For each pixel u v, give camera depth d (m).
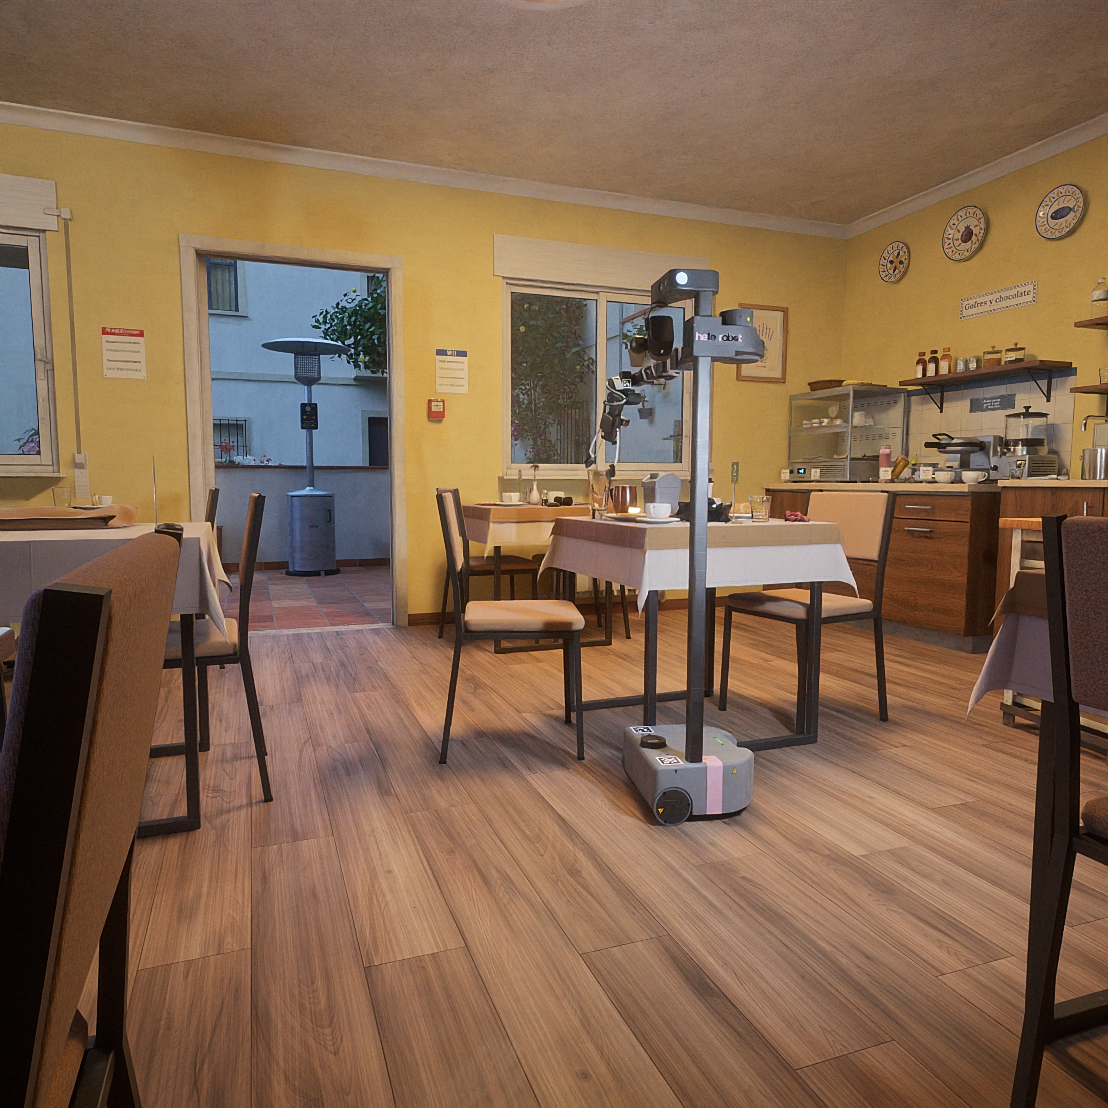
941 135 4.204
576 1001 1.372
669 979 1.433
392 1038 1.281
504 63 3.480
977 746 2.698
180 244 4.244
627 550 2.495
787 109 3.905
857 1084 1.190
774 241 5.535
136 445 4.262
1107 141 4.023
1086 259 4.132
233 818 2.105
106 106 3.914
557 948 1.525
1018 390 4.502
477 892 1.730
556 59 3.446
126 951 0.681
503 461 5.017
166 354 4.274
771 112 3.936
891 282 5.361
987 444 4.537
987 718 3.017
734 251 5.432
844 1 3.037
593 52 3.390
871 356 5.548
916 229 5.153
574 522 2.867
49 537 1.912
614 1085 1.184
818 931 1.588
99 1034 0.677
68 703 0.309
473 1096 1.163
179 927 1.597
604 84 3.660
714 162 4.547
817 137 4.221
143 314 4.221
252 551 2.146
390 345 4.718
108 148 4.103
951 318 4.917
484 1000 1.374
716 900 1.701
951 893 1.738
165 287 4.246
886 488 4.504
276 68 3.536
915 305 5.176
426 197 4.680
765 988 1.410
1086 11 3.115
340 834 2.010
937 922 1.624
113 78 3.642
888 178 4.792
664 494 2.956
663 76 3.588
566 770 2.454
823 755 2.600
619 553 2.545
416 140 4.266
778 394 5.657
